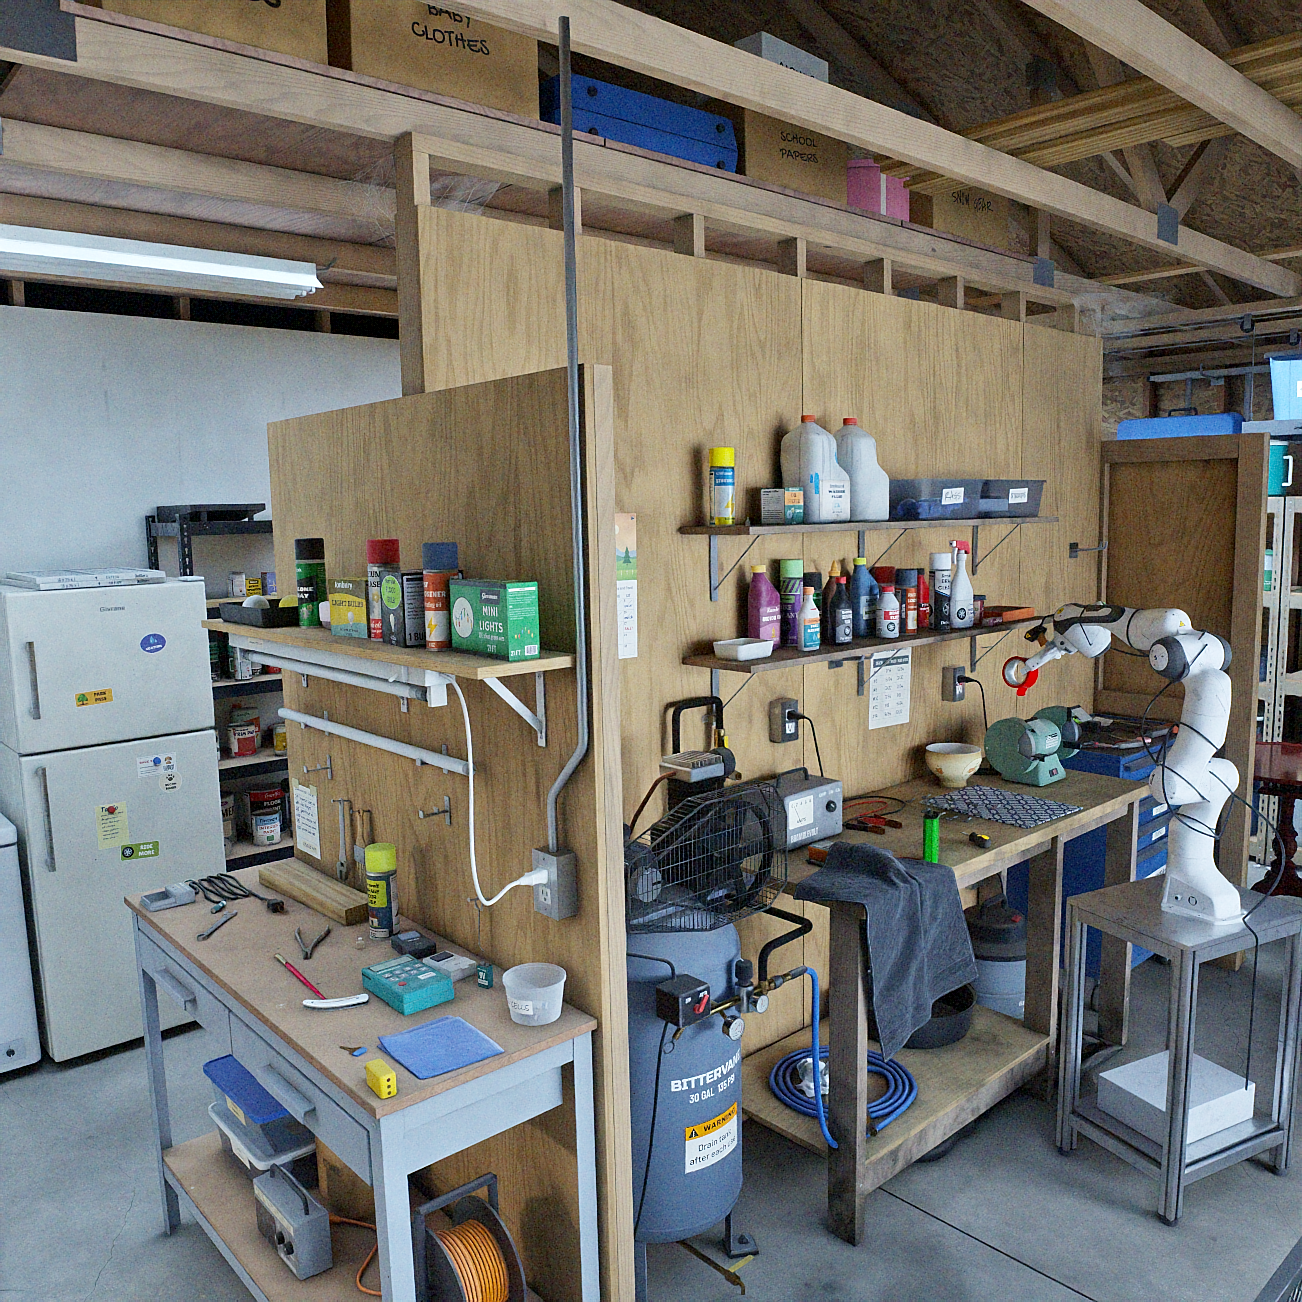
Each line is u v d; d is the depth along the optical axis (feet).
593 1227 6.561
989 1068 10.005
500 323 7.871
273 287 11.048
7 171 8.687
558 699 6.370
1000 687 12.943
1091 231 16.664
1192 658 8.915
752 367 9.657
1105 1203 9.075
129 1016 11.999
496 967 7.139
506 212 10.365
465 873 7.375
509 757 6.822
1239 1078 9.467
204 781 12.367
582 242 8.298
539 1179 7.084
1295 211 14.914
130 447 13.711
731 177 9.540
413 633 6.623
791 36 13.759
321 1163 8.213
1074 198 9.699
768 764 10.245
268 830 14.247
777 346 9.852
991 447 12.380
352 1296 7.171
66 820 11.404
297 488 8.748
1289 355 13.901
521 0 5.686
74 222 9.638
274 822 14.298
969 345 11.918
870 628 10.647
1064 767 12.481
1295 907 9.116
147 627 11.807
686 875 8.116
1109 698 14.432
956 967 9.025
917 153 8.088
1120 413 20.347
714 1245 8.702
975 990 10.837
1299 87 7.424
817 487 9.584
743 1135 10.266
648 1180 7.732
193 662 12.174
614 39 6.117
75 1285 8.270
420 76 7.721
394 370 16.090
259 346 14.709
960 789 11.309
